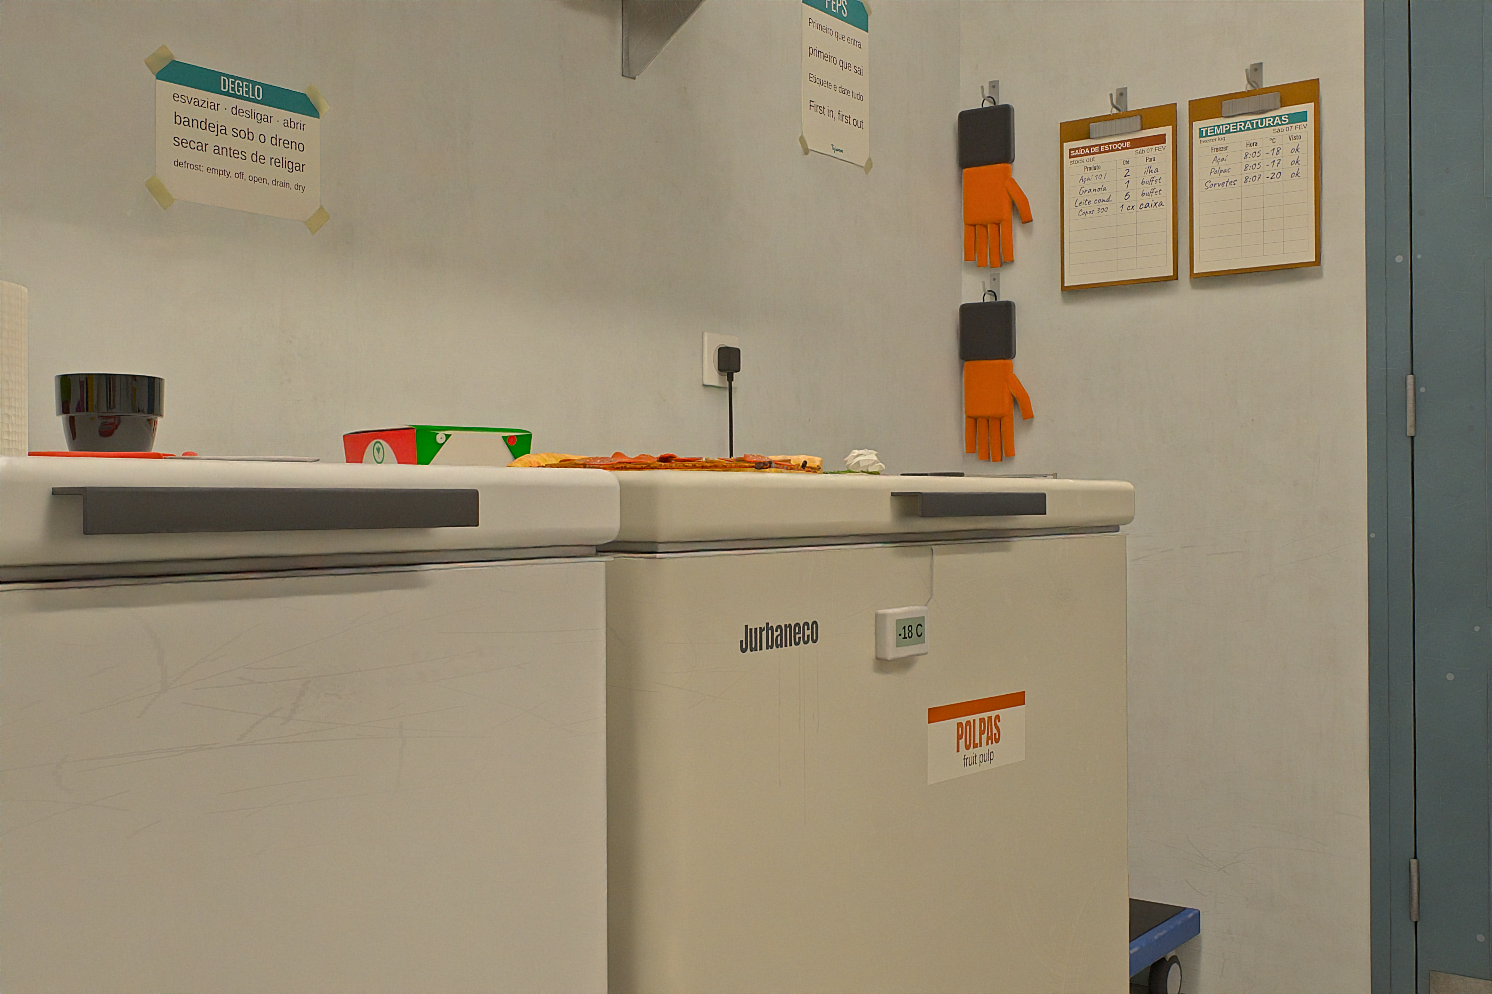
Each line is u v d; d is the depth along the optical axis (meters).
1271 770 2.611
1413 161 2.466
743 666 1.227
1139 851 2.758
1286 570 2.596
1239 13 2.645
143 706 0.803
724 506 1.199
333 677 0.902
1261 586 2.622
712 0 2.349
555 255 2.066
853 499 1.350
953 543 1.517
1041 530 1.693
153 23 1.586
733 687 1.216
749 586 1.235
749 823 1.232
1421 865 2.459
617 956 1.166
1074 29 2.836
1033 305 2.888
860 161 2.685
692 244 2.305
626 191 2.184
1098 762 1.783
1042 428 2.876
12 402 0.841
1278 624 2.604
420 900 0.954
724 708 1.207
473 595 0.992
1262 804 2.621
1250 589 2.634
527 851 1.030
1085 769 1.754
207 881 0.833
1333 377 2.548
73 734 0.772
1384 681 2.492
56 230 1.500
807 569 1.302
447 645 0.974
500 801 1.010
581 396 2.106
